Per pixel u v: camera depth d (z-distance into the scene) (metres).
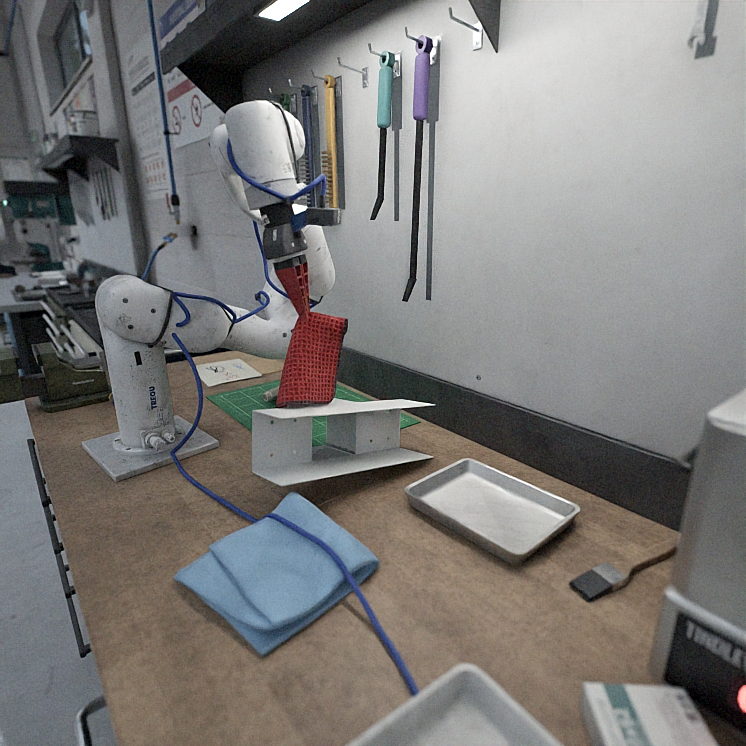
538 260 0.772
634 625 0.524
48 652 1.565
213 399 1.179
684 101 0.578
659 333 0.652
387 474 0.835
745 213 0.554
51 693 1.429
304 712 0.435
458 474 0.815
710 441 0.372
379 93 0.923
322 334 0.772
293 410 0.737
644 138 0.620
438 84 0.859
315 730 0.419
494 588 0.578
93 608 0.553
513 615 0.538
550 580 0.589
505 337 0.853
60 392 1.142
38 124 5.153
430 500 0.752
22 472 2.682
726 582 0.380
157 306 0.778
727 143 0.554
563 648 0.497
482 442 0.935
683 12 0.562
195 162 2.062
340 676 0.468
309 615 0.532
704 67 0.557
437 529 0.687
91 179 3.359
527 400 0.842
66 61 4.674
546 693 0.450
